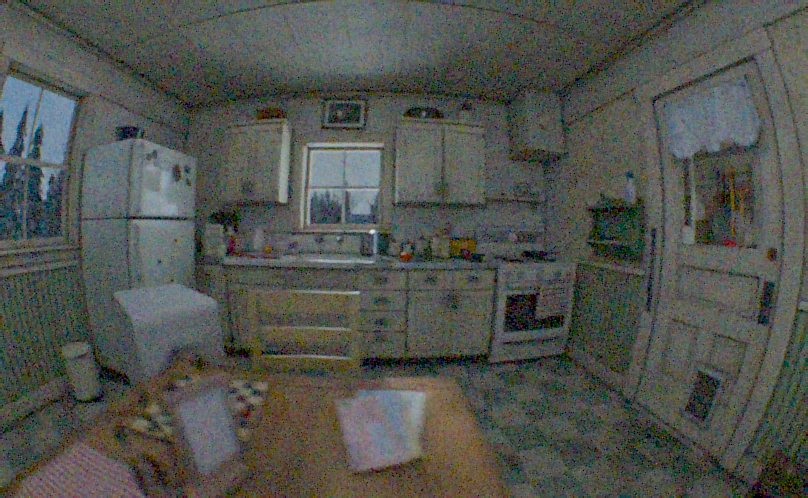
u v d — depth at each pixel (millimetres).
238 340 2102
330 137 2644
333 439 486
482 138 2441
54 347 885
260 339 914
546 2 1206
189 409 296
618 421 1237
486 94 2625
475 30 1610
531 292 2186
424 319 2203
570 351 2225
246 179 2317
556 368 2070
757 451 359
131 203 1265
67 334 1032
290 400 610
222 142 2583
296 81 2354
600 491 773
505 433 1351
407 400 646
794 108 339
